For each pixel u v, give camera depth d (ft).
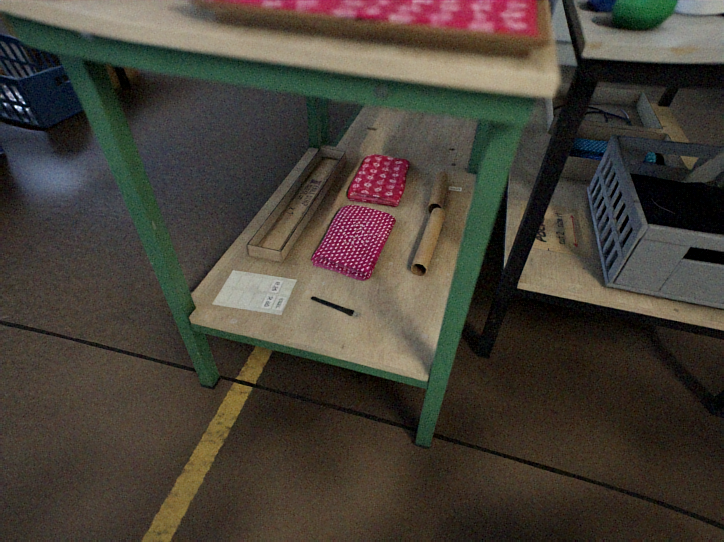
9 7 1.521
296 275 3.125
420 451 3.073
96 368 3.489
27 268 4.297
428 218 3.710
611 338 3.899
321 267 3.188
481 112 1.345
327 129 4.837
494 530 2.734
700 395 3.515
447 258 3.325
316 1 1.443
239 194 5.393
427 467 2.995
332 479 2.915
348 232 3.411
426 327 2.805
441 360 2.383
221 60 1.463
